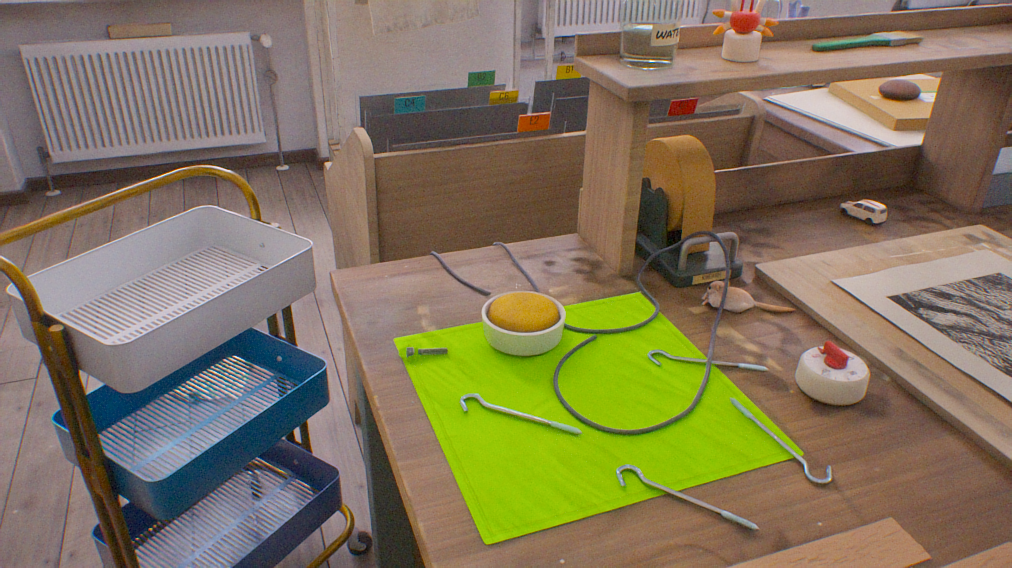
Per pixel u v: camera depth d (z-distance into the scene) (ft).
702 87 3.185
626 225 3.455
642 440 2.602
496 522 2.283
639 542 2.231
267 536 4.992
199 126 11.699
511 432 2.626
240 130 11.918
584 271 3.605
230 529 5.390
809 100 5.919
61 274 4.378
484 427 2.646
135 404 5.049
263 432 4.679
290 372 5.356
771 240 3.914
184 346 3.994
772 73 3.279
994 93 3.967
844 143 5.174
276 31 11.750
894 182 4.511
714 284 3.343
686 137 3.601
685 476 2.459
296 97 12.310
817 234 3.981
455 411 2.717
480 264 3.650
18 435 6.965
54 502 6.285
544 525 2.276
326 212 11.117
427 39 12.122
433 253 3.696
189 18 11.266
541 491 2.393
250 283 4.251
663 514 2.325
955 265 3.614
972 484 2.453
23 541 5.939
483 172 4.670
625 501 2.363
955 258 3.673
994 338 3.091
